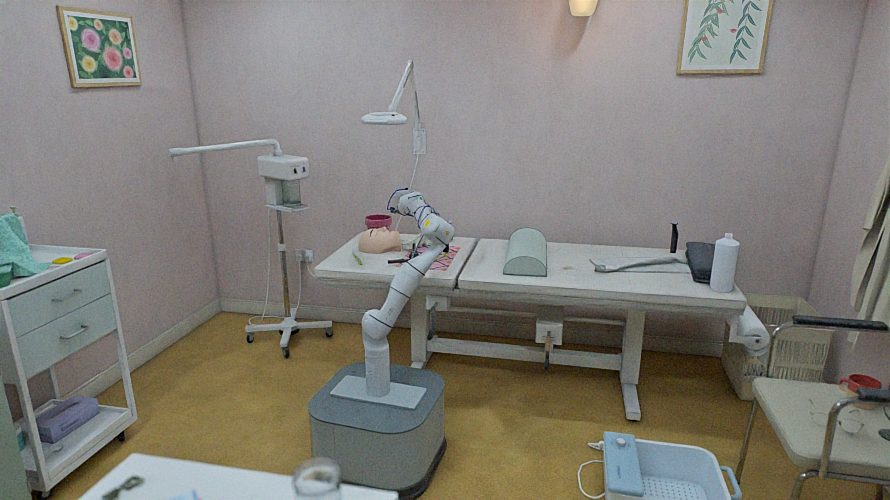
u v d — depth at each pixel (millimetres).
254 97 3346
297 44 3202
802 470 2288
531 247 2683
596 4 2731
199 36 3312
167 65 3196
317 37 3167
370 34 3100
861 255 2322
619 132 2971
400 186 3310
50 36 2483
